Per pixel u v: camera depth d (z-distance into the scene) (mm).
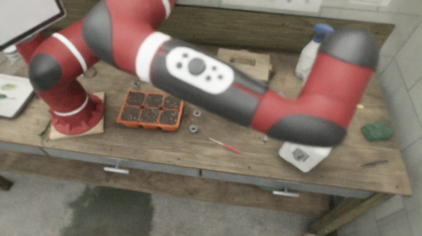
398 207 1122
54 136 1010
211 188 1575
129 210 1730
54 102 886
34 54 750
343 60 375
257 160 979
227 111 399
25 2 687
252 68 1172
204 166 964
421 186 1007
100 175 1614
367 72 380
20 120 1072
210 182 1596
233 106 389
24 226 1664
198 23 1256
